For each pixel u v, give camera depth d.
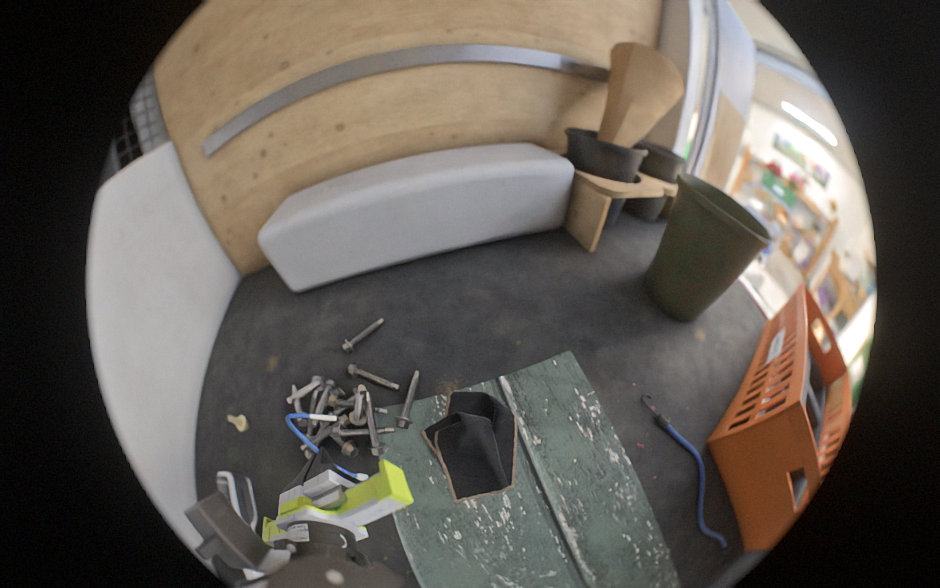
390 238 0.436
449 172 0.393
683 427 0.216
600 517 0.155
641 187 0.433
